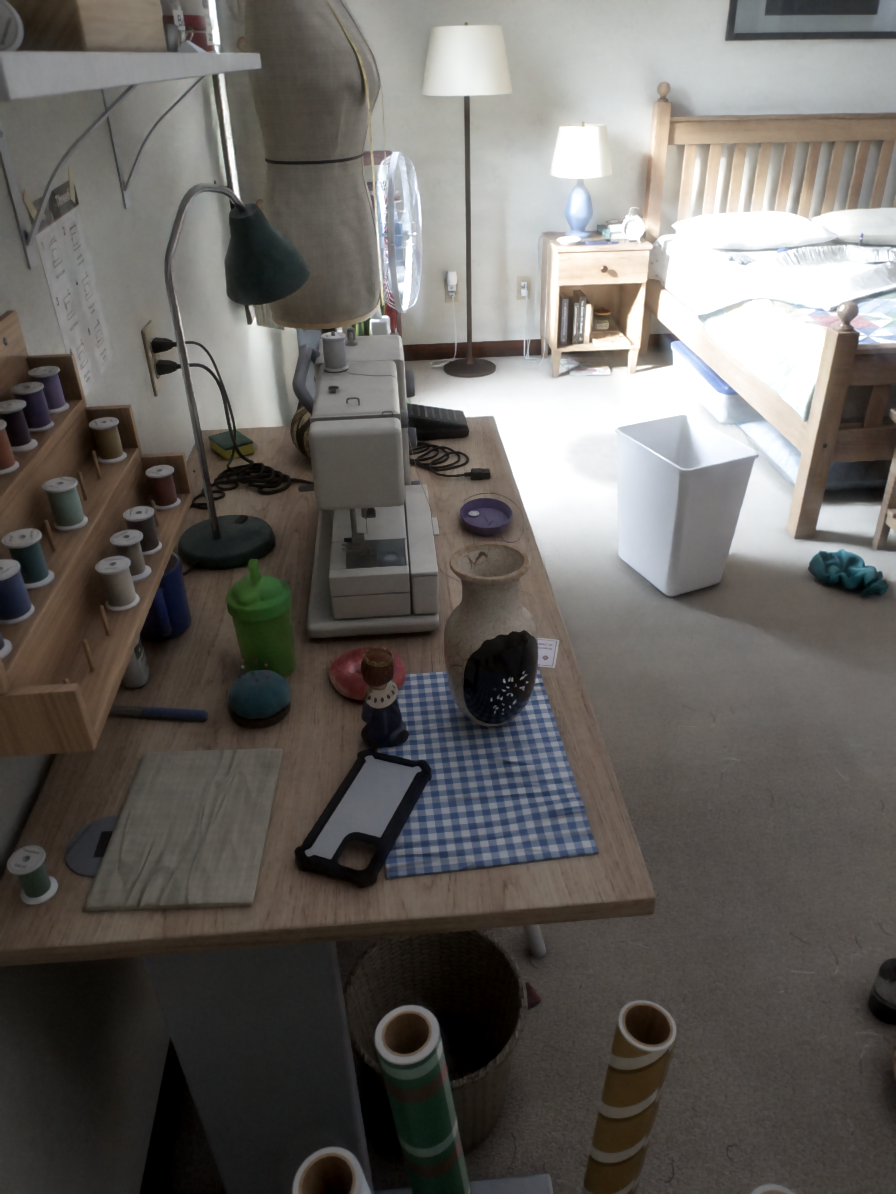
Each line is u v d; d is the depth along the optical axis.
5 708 0.649
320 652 1.089
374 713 0.910
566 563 2.737
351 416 0.999
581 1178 1.244
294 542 1.334
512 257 4.326
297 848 0.803
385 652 0.908
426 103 3.933
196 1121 1.322
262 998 0.862
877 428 2.674
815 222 4.151
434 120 3.972
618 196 4.212
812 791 1.883
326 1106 0.981
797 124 4.038
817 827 1.796
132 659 1.011
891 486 2.650
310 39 1.562
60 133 1.113
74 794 0.887
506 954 1.265
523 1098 1.343
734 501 2.426
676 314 3.918
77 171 1.170
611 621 2.457
